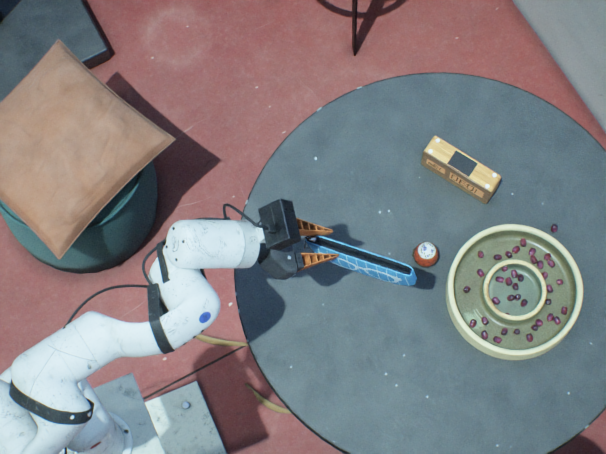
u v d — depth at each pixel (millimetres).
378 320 2607
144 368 3616
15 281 3690
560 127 2729
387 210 2675
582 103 3850
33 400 2072
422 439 2536
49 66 3377
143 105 3849
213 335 3644
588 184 2691
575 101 3852
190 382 3604
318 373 2575
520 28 3923
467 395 2561
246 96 3857
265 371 2576
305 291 2625
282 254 2209
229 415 3577
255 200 2682
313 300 2619
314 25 3926
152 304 2114
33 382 2077
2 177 3284
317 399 2559
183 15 3937
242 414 3577
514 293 2617
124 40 3912
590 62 3673
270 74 3878
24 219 3291
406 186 2690
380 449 2530
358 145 2717
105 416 2445
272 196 2684
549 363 2580
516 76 3876
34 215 3261
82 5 3876
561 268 2632
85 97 3330
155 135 3336
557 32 3773
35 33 3849
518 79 3873
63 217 3254
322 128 2729
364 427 2543
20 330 3647
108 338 2105
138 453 2709
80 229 3281
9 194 3282
